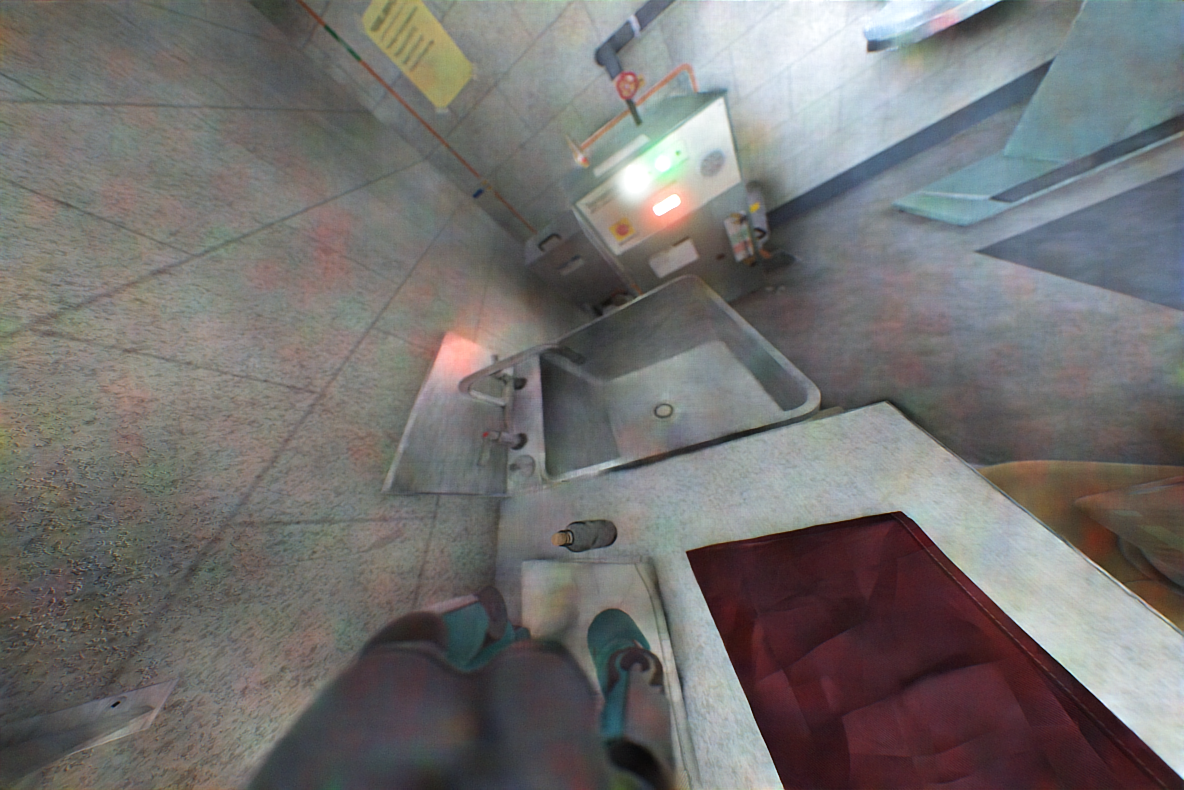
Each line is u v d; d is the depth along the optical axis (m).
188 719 0.200
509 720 0.060
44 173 0.300
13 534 0.191
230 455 0.287
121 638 0.198
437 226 0.931
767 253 1.572
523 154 1.228
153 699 0.193
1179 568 0.309
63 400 0.233
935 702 0.183
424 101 1.046
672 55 1.032
